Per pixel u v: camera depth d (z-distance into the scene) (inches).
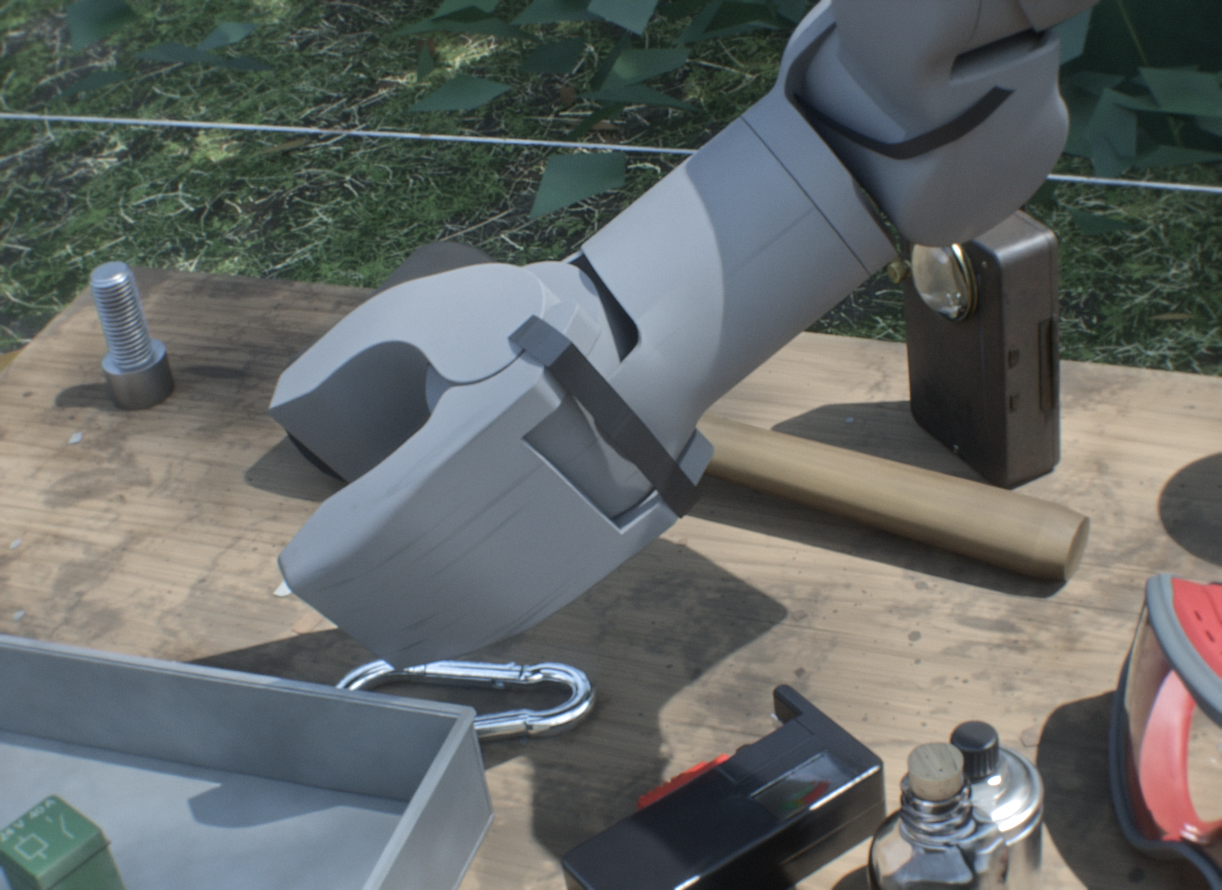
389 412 27.63
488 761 28.87
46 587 33.44
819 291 25.46
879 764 26.28
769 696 29.23
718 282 25.07
